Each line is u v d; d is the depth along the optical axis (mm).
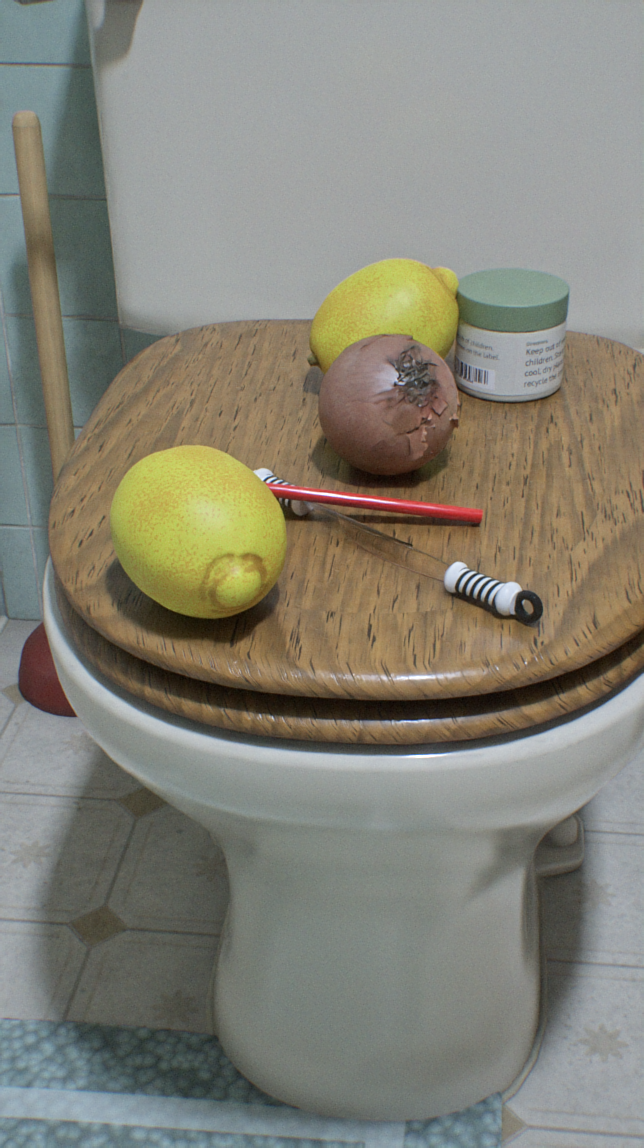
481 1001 947
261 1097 959
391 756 644
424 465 793
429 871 799
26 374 1360
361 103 994
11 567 1471
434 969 919
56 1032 1007
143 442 822
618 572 693
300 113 1002
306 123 1005
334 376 753
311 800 660
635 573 692
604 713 671
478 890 872
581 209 1014
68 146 1246
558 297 841
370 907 873
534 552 709
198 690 656
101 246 1288
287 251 1055
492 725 641
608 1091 974
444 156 1006
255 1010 966
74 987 1060
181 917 1122
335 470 789
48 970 1075
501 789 660
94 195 1266
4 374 1362
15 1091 964
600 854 1181
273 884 879
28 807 1240
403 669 626
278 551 638
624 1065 993
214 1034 1012
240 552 618
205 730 661
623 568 696
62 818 1227
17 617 1502
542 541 718
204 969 1074
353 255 1050
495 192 1015
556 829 1168
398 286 834
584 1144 938
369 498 726
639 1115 957
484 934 922
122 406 867
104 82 1015
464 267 1046
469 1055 948
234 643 643
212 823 743
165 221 1054
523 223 1024
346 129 1004
